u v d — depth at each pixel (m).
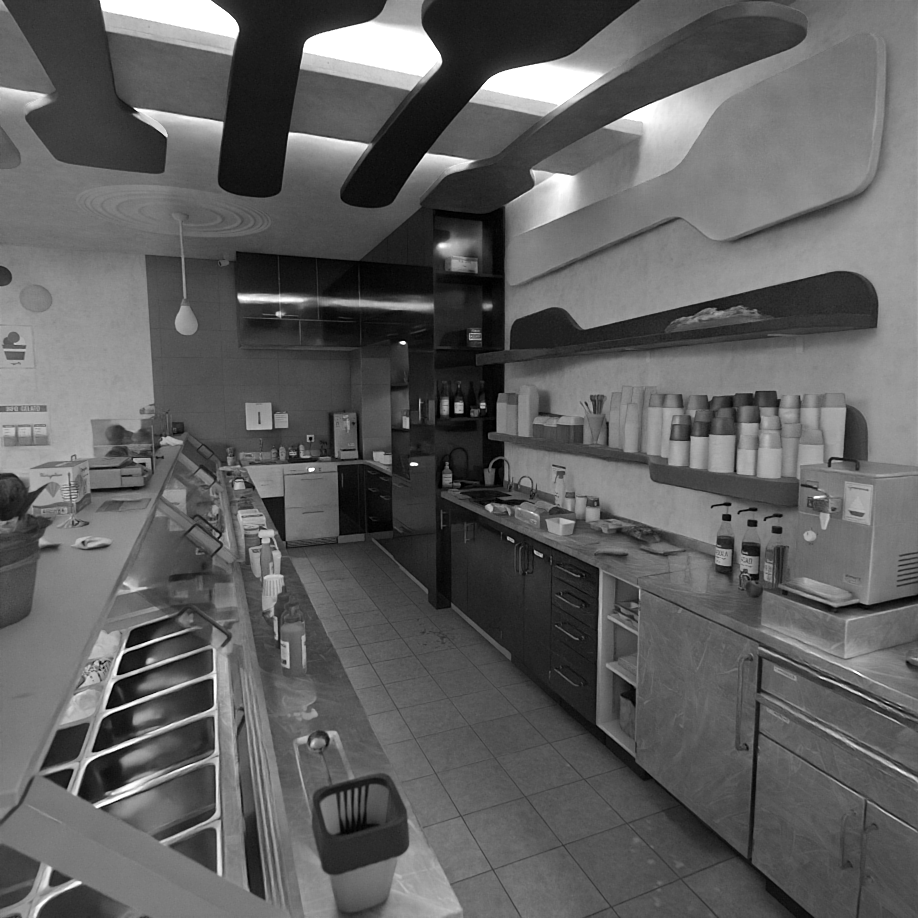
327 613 4.705
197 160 3.717
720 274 2.755
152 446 4.443
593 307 3.665
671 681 2.377
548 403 4.203
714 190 2.648
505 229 4.698
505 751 2.903
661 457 2.863
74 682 0.982
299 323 6.415
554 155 3.458
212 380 6.649
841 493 1.866
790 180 2.309
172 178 4.030
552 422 3.838
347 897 0.909
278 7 1.946
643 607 2.513
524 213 4.388
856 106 2.063
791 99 2.288
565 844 2.311
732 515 2.756
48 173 3.926
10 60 2.436
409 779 2.699
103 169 3.860
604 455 3.259
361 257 6.470
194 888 0.785
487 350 4.770
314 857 1.038
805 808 1.852
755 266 2.578
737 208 2.539
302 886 0.978
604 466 3.638
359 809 1.008
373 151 3.263
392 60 2.762
